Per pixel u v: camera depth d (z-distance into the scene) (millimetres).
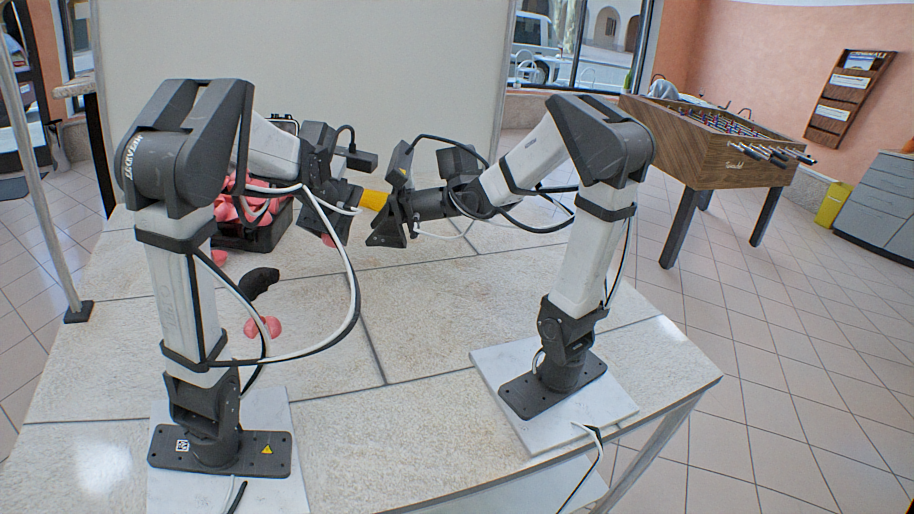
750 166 2140
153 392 585
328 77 1156
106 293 771
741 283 2301
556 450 555
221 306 779
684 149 2079
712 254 2604
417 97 1268
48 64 2880
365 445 556
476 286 888
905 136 2810
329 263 927
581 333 587
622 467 1272
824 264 2599
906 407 1410
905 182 2593
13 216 2466
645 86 5088
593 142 455
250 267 894
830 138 3288
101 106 958
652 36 4757
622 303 860
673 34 4705
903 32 2740
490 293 870
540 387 632
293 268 902
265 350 437
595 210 493
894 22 2780
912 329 1914
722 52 4435
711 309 2061
